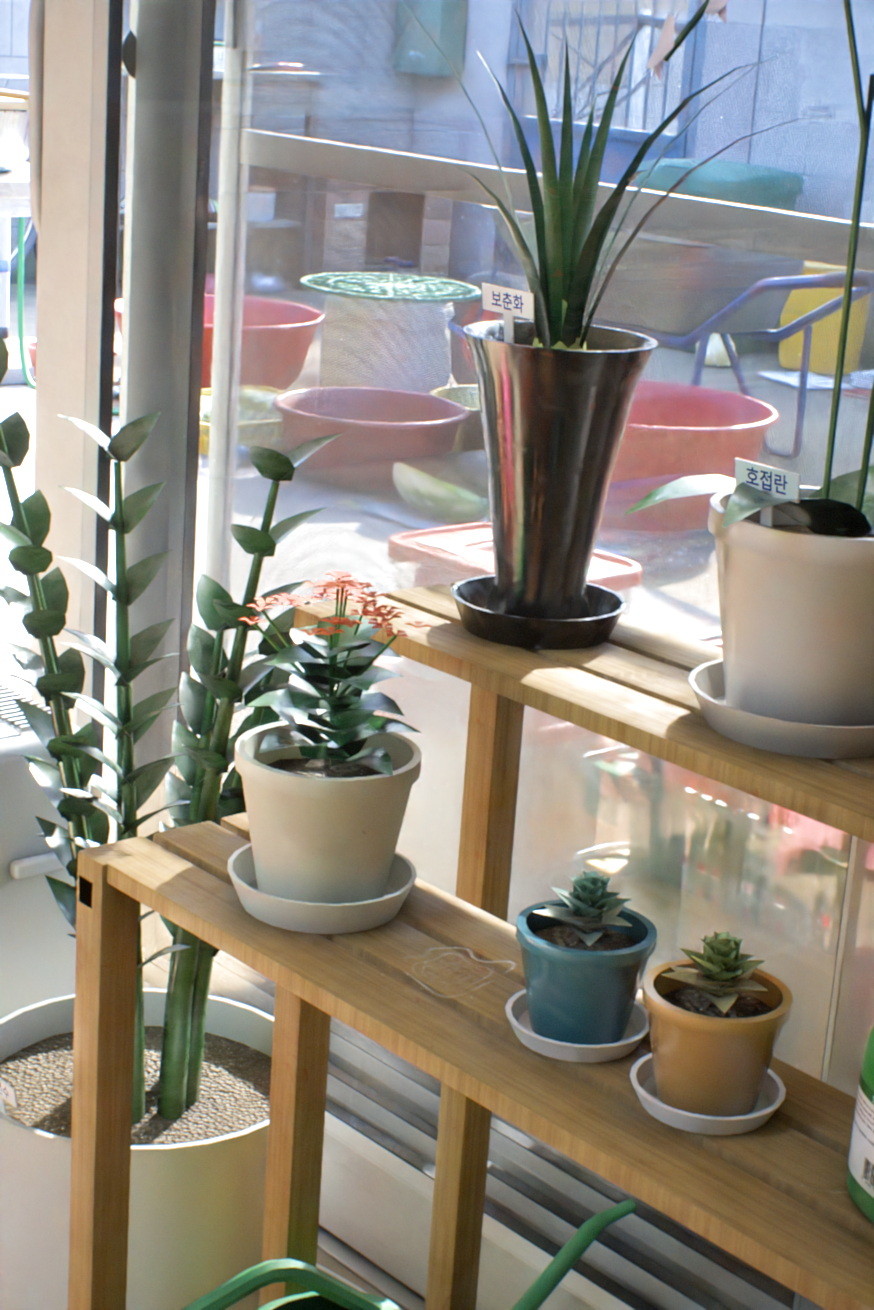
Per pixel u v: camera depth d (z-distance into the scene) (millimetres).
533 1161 2051
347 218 2004
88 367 2225
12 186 3610
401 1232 2029
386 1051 2049
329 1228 2112
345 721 1364
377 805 1334
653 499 1263
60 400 2268
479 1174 1747
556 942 1228
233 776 1723
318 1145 1622
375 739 1409
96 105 2154
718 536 1285
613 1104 1166
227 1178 1682
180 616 2177
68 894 1722
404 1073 2186
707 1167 1109
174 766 2221
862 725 1295
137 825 1638
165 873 1422
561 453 1424
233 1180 1685
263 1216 1713
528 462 1430
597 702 1355
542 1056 1224
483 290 1424
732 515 1230
